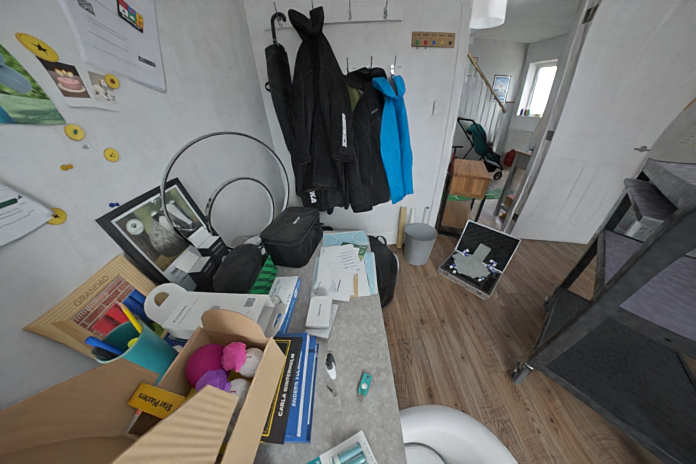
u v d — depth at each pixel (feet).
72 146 0.894
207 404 0.501
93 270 1.001
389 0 2.913
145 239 1.326
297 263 1.971
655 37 2.659
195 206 1.852
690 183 1.180
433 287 4.530
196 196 1.990
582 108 3.600
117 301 1.076
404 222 5.368
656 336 1.313
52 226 0.806
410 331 3.663
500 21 5.959
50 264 0.788
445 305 4.089
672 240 1.111
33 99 0.730
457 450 1.122
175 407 0.538
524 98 11.450
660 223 1.214
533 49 9.764
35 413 0.368
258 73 3.523
